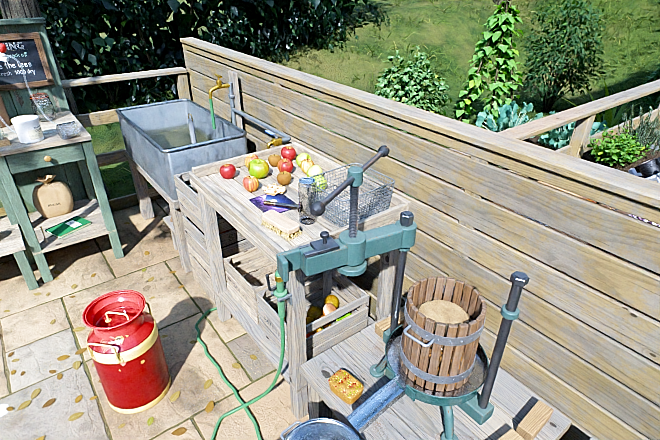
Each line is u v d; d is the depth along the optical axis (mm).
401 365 1410
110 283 2641
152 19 5350
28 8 2817
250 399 1951
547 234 1334
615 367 1292
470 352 1287
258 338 1995
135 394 1832
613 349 1280
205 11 5726
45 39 2604
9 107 2633
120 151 3233
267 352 1924
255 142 2742
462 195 1551
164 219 2799
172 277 2697
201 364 2117
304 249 1211
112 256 2884
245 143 2582
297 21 6159
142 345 1754
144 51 5097
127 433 1806
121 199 3386
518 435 1312
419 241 1805
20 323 2345
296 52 6454
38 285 2591
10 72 2561
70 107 3219
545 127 2147
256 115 2620
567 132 4423
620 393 1305
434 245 1742
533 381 1553
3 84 2564
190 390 1988
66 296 2535
